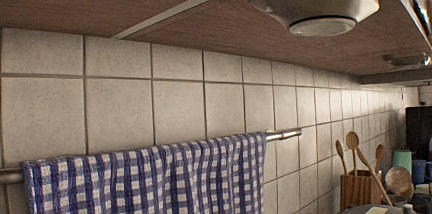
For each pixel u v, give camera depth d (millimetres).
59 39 331
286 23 271
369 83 1000
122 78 392
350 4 233
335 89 894
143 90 413
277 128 643
